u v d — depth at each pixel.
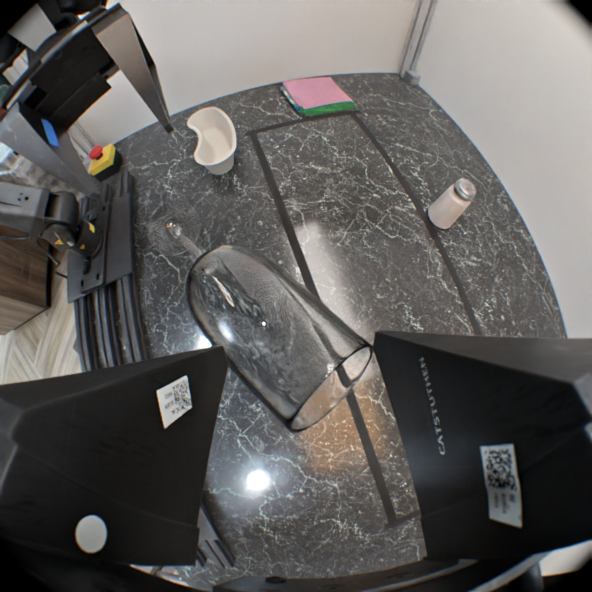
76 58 0.068
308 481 0.319
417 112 0.509
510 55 0.227
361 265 0.403
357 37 0.428
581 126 0.176
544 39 0.124
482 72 0.326
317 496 0.311
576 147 0.211
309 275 0.399
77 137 0.387
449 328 0.375
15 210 0.179
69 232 0.272
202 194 0.442
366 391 0.354
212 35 0.342
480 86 0.359
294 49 0.443
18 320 1.095
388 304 0.386
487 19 0.202
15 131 0.061
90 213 0.391
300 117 0.494
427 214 0.427
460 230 0.420
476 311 0.381
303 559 0.273
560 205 0.309
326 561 0.270
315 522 0.297
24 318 1.125
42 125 0.081
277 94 0.522
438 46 0.385
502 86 0.302
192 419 0.066
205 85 0.474
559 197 0.304
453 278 0.396
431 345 0.053
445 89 0.468
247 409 0.349
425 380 0.054
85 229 0.323
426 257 0.406
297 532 0.291
